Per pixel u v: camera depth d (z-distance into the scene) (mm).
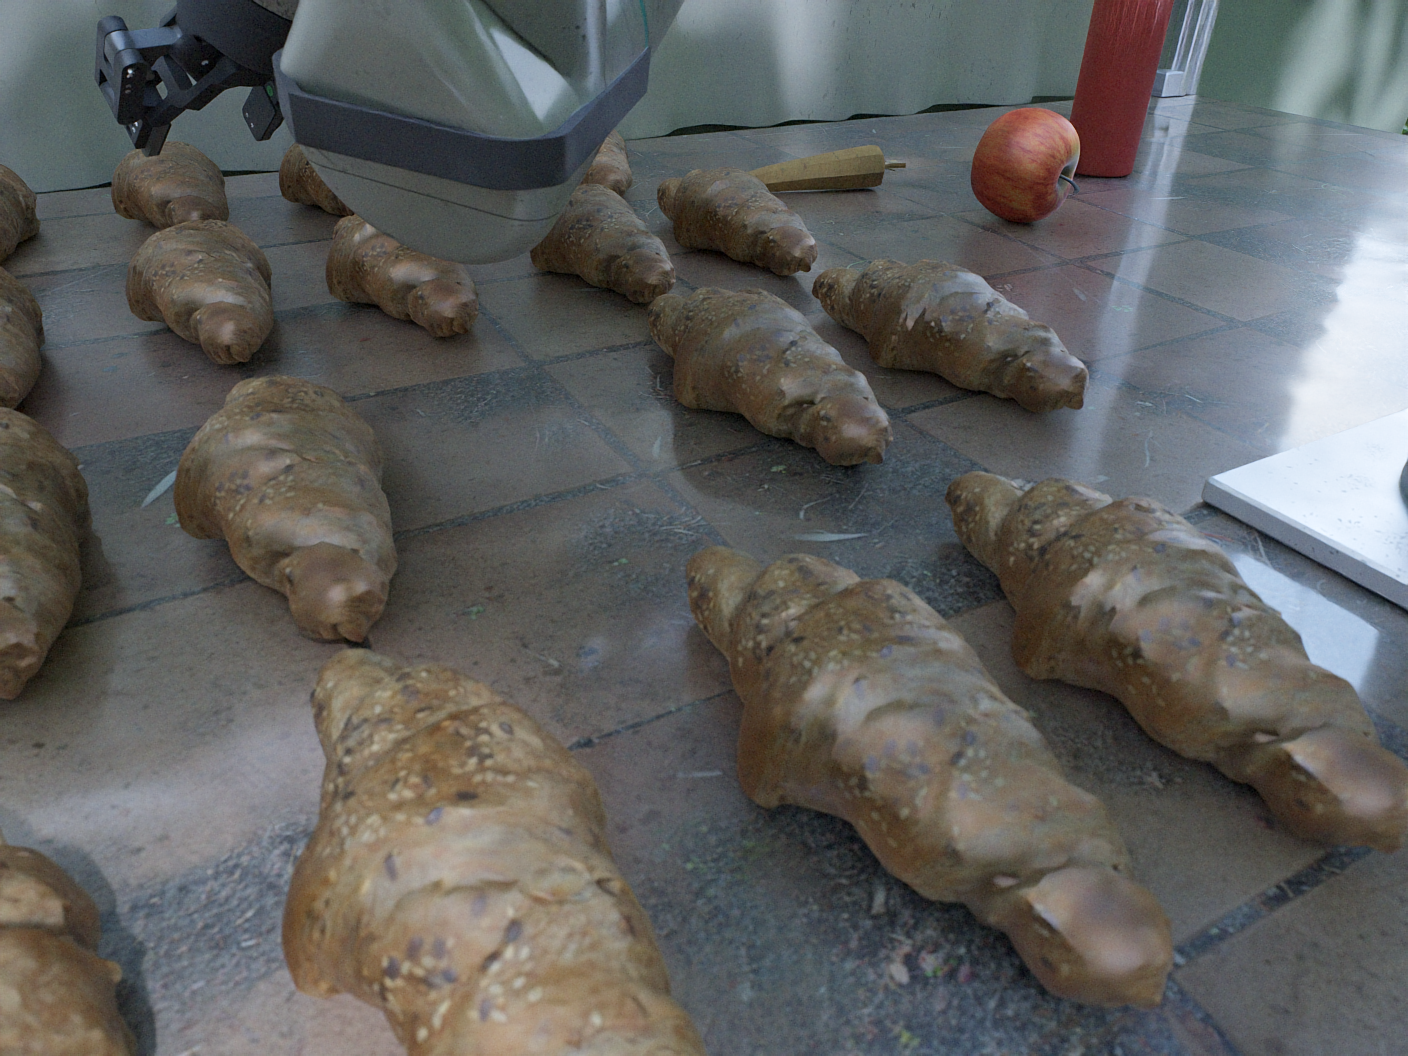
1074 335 521
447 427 415
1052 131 651
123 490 366
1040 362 424
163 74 524
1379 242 682
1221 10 1284
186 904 219
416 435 408
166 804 243
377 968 172
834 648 228
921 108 1062
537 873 180
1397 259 649
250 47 479
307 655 290
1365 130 1029
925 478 388
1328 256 651
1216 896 228
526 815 186
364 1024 197
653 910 221
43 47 671
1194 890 229
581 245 542
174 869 227
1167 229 696
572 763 211
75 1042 159
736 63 939
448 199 333
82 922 192
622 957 176
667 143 892
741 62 937
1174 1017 203
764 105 957
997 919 203
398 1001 170
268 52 482
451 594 317
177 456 388
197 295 451
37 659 263
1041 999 205
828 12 950
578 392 447
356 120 307
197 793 246
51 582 277
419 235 353
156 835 235
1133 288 587
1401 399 463
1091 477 392
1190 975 211
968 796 205
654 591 321
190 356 469
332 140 313
